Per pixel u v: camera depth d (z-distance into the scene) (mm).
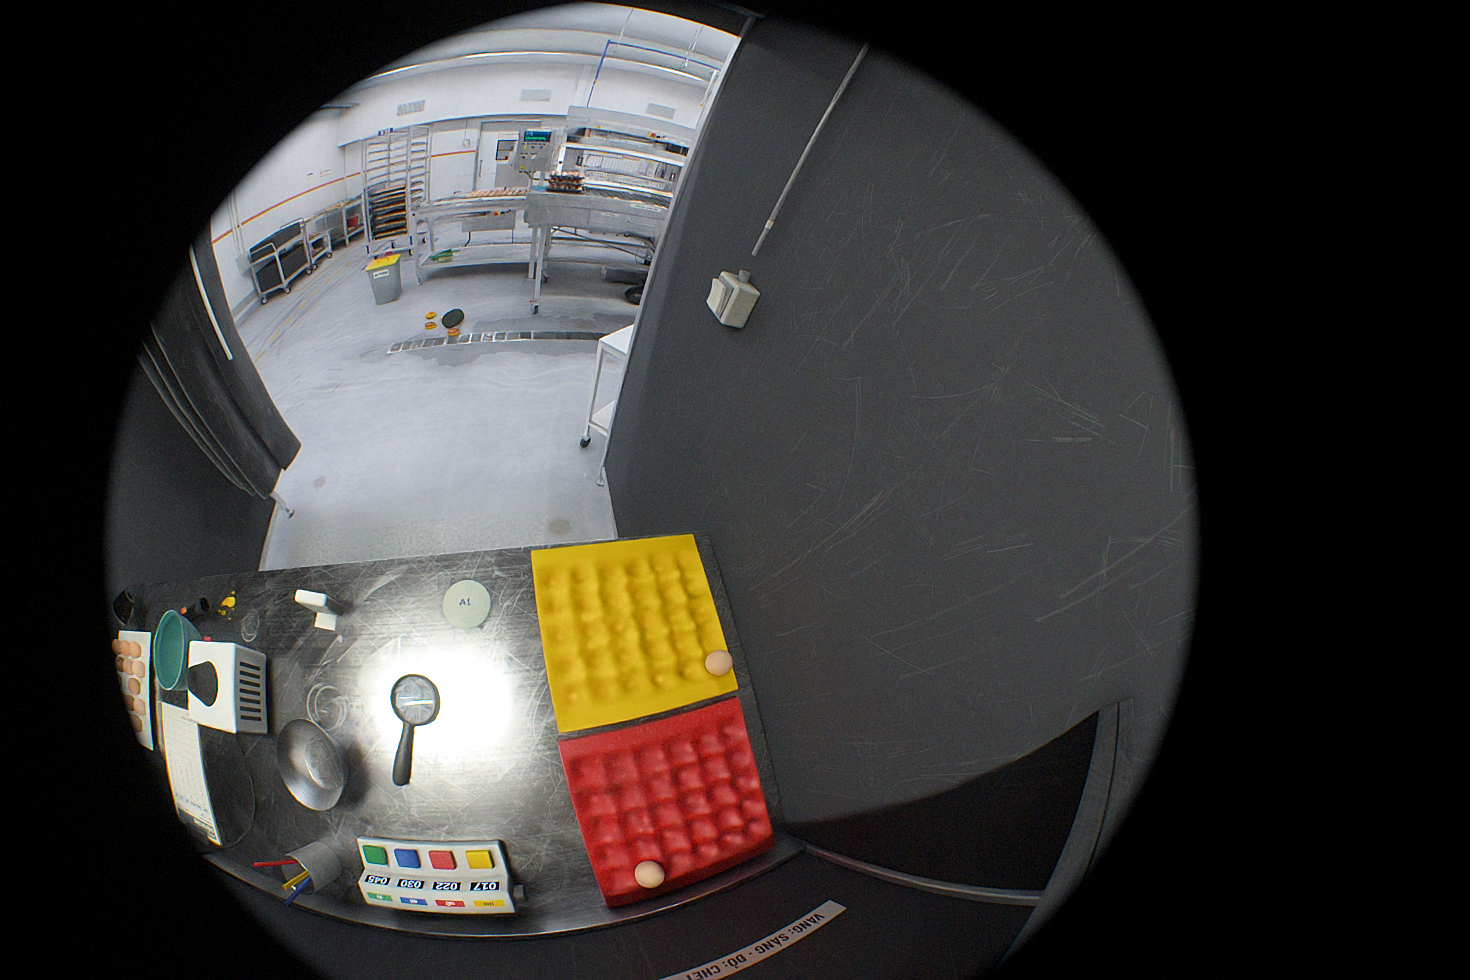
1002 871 95
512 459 1703
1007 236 90
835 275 293
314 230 2144
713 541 681
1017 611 170
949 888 138
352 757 329
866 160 168
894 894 189
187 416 315
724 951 196
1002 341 146
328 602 380
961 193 103
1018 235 80
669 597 593
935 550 252
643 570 597
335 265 2479
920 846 207
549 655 482
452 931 209
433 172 2988
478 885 271
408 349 1913
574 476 1753
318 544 1187
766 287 414
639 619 558
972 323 166
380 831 286
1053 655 131
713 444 642
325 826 245
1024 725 144
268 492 771
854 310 287
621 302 2844
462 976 125
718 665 508
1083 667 101
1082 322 67
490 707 443
